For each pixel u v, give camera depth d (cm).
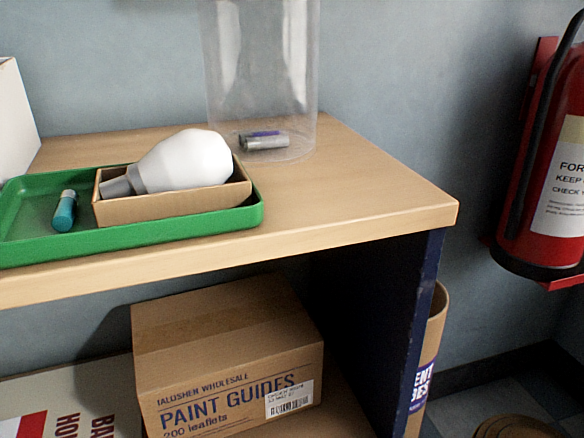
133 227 29.7
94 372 67.9
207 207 33.8
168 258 30.8
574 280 74.0
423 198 37.9
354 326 60.5
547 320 111.2
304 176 42.3
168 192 32.3
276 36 56.9
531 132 65.5
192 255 31.3
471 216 84.3
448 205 37.1
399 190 39.3
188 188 33.5
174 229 30.8
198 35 53.9
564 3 68.4
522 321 107.6
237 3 53.6
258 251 33.0
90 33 50.2
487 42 67.3
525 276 75.2
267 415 59.4
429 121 70.8
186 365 53.0
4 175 37.4
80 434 58.6
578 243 71.0
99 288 30.2
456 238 85.9
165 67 54.4
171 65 54.5
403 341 47.2
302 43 58.4
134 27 51.3
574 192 66.1
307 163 45.3
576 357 109.3
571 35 58.9
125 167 37.0
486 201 83.7
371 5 58.9
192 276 70.4
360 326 58.4
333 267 65.1
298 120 59.4
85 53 51.0
